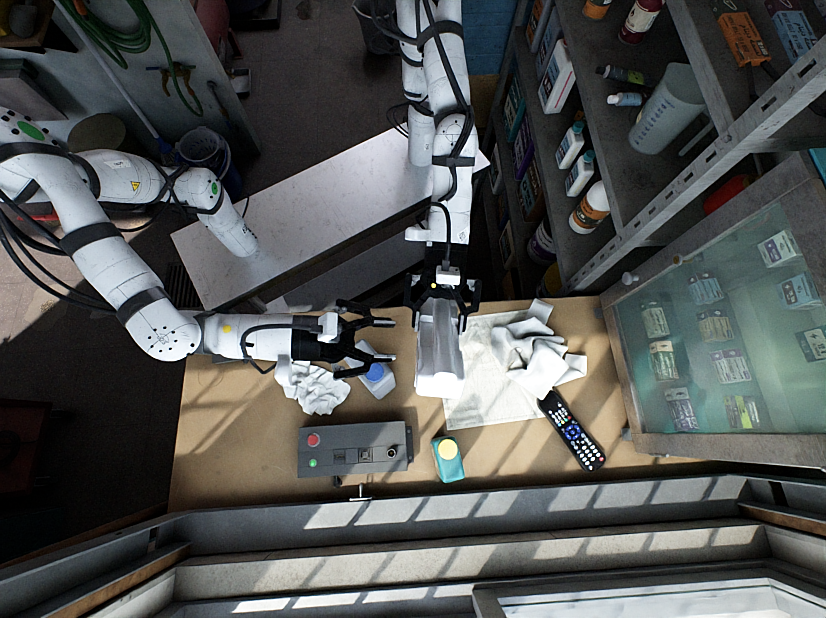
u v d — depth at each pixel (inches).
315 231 47.13
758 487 32.79
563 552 29.69
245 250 44.86
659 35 40.33
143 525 27.61
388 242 74.15
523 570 29.29
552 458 36.13
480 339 39.73
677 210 27.85
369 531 32.34
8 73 66.40
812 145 22.09
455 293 26.23
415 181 49.58
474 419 37.17
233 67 96.27
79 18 57.23
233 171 84.29
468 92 24.12
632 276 32.97
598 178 49.59
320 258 47.46
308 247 46.43
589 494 33.38
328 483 35.30
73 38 64.12
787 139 21.46
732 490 33.56
